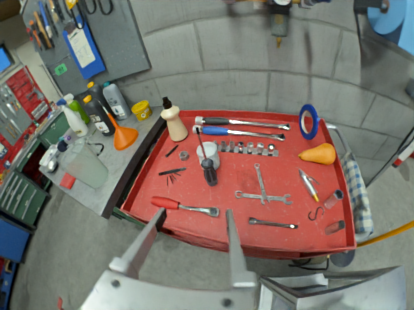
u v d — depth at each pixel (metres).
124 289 0.059
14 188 0.854
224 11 0.321
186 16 0.350
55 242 1.048
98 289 0.053
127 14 0.327
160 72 0.550
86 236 1.118
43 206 1.439
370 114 0.402
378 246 0.617
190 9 0.329
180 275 0.882
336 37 0.267
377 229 0.709
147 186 0.449
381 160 0.542
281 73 0.446
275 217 0.331
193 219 0.363
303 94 0.478
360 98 0.379
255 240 0.306
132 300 0.053
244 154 0.471
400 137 0.377
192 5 0.316
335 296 0.200
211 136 0.547
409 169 0.858
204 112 0.614
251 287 0.072
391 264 0.452
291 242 0.285
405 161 0.944
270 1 0.220
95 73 0.533
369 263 0.574
